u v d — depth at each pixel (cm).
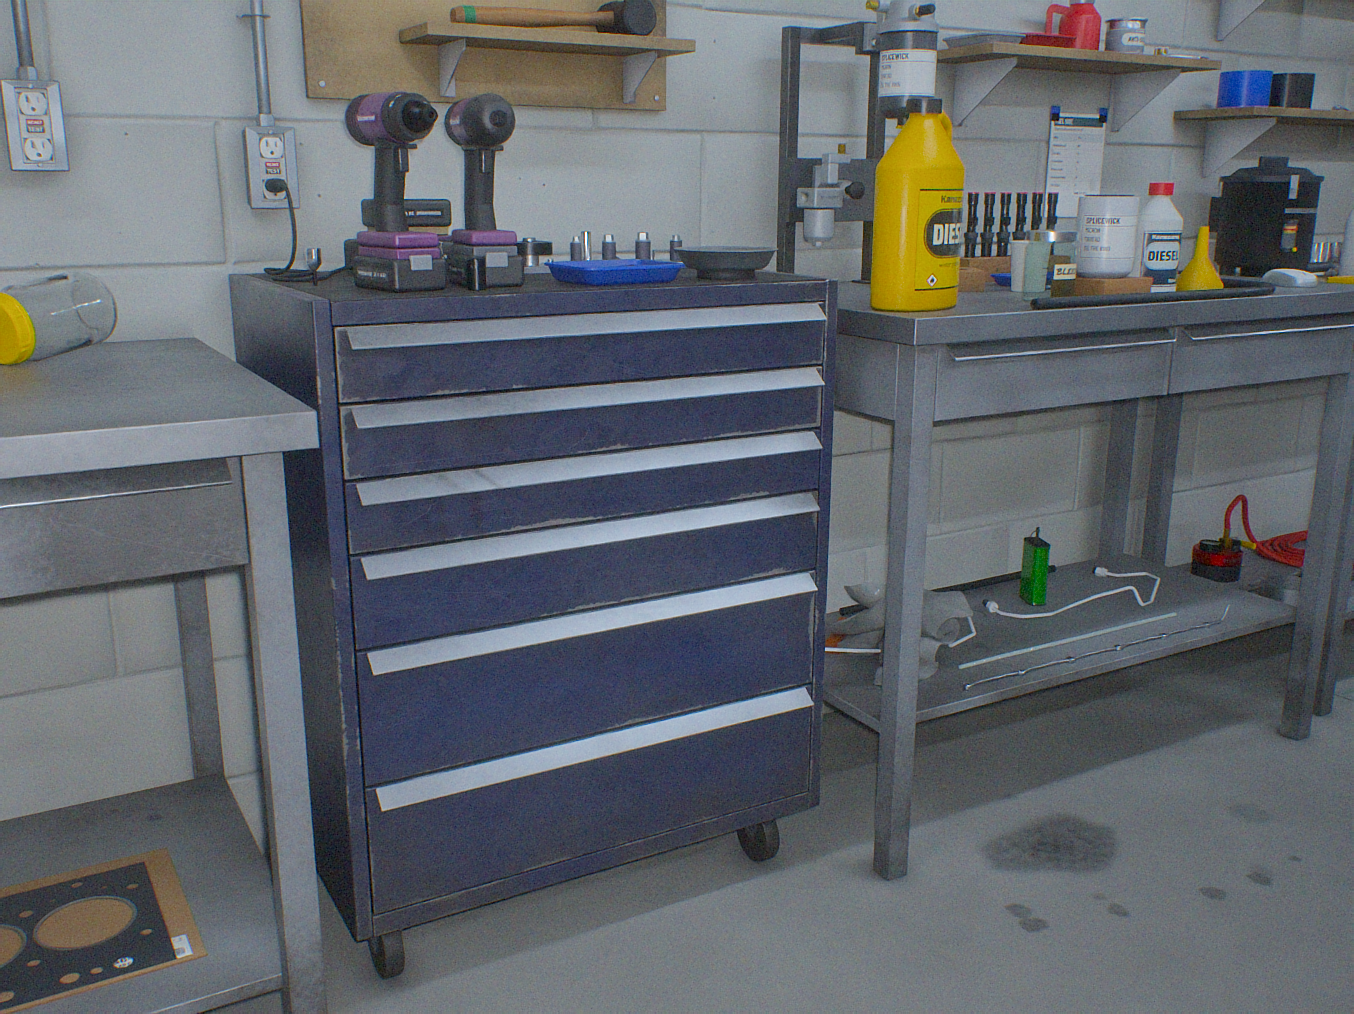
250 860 165.1
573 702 169.1
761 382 171.2
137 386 136.3
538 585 162.4
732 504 175.0
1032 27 246.3
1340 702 266.3
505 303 151.3
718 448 170.7
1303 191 258.0
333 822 164.4
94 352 163.9
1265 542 310.2
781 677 186.7
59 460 111.4
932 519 262.9
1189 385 206.7
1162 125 270.6
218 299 181.5
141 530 119.1
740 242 223.9
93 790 188.3
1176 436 285.0
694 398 167.9
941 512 263.8
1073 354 191.3
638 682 173.8
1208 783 230.0
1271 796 225.1
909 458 179.7
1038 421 271.9
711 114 215.1
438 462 151.6
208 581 190.0
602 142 206.1
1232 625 237.4
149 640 187.5
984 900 192.0
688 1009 166.4
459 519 154.6
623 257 212.9
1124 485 279.8
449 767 162.6
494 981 172.2
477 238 155.2
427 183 193.0
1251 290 204.6
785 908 189.8
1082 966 175.8
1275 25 281.7
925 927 185.0
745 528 177.1
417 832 161.6
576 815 173.6
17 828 173.2
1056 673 213.7
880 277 178.8
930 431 180.2
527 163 200.5
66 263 170.6
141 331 177.3
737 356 169.9
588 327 155.9
